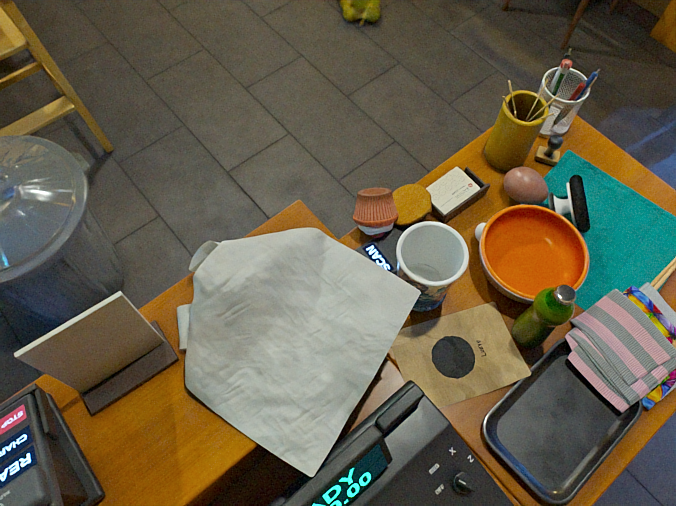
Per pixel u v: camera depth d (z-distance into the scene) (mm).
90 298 1696
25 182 1411
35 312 1627
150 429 608
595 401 797
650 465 1630
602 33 2452
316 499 574
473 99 2264
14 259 1344
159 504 574
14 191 1399
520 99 913
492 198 955
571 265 871
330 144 2147
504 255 886
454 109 2238
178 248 1929
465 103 2254
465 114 2227
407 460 668
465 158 993
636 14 2454
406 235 763
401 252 780
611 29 2465
